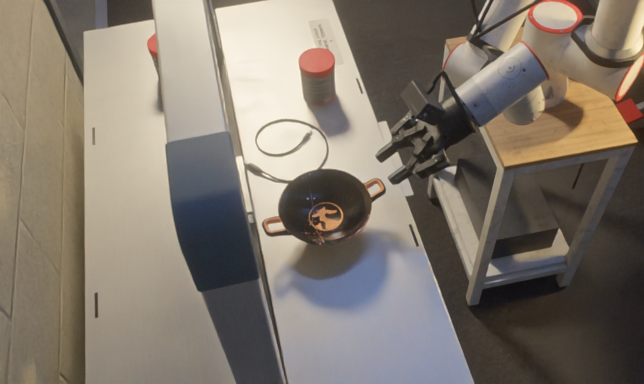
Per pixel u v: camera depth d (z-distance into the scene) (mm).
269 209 1266
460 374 1061
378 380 1058
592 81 1433
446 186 2108
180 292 1163
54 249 1315
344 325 1117
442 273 2091
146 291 1166
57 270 1307
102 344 1108
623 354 1915
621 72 1384
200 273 680
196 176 657
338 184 1234
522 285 2058
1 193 1103
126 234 1240
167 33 793
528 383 1871
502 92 1099
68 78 1700
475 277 1872
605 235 2160
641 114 2303
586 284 2054
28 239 1184
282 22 1598
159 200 1286
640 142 2394
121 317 1137
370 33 2793
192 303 1150
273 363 888
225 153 674
